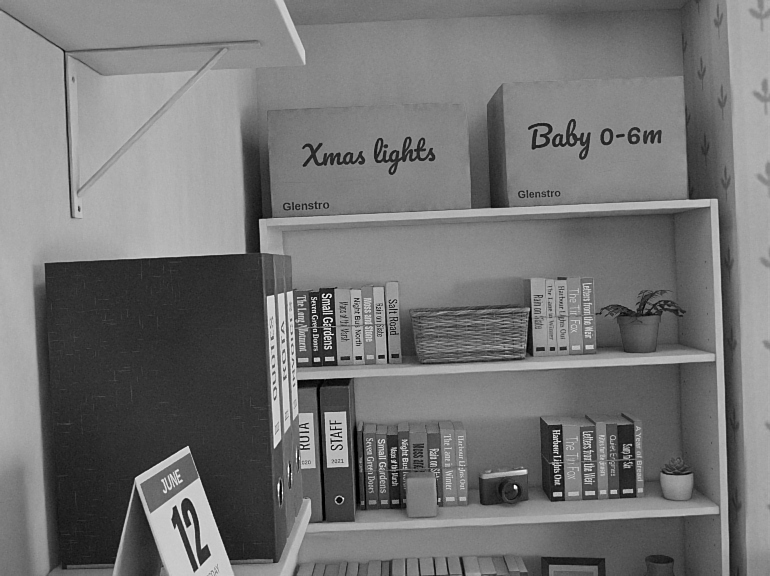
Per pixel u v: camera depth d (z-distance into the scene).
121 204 1.160
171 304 0.860
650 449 2.361
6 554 0.776
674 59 2.380
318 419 2.144
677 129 2.079
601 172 2.076
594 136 2.074
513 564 2.258
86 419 0.863
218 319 0.859
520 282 2.357
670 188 2.081
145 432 0.862
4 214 0.806
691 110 2.332
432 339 2.129
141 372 0.861
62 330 0.862
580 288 2.197
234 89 2.049
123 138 1.180
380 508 2.211
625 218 2.350
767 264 2.059
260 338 0.859
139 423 0.862
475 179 2.393
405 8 2.280
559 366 2.084
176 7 0.833
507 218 2.227
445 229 2.357
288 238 2.363
